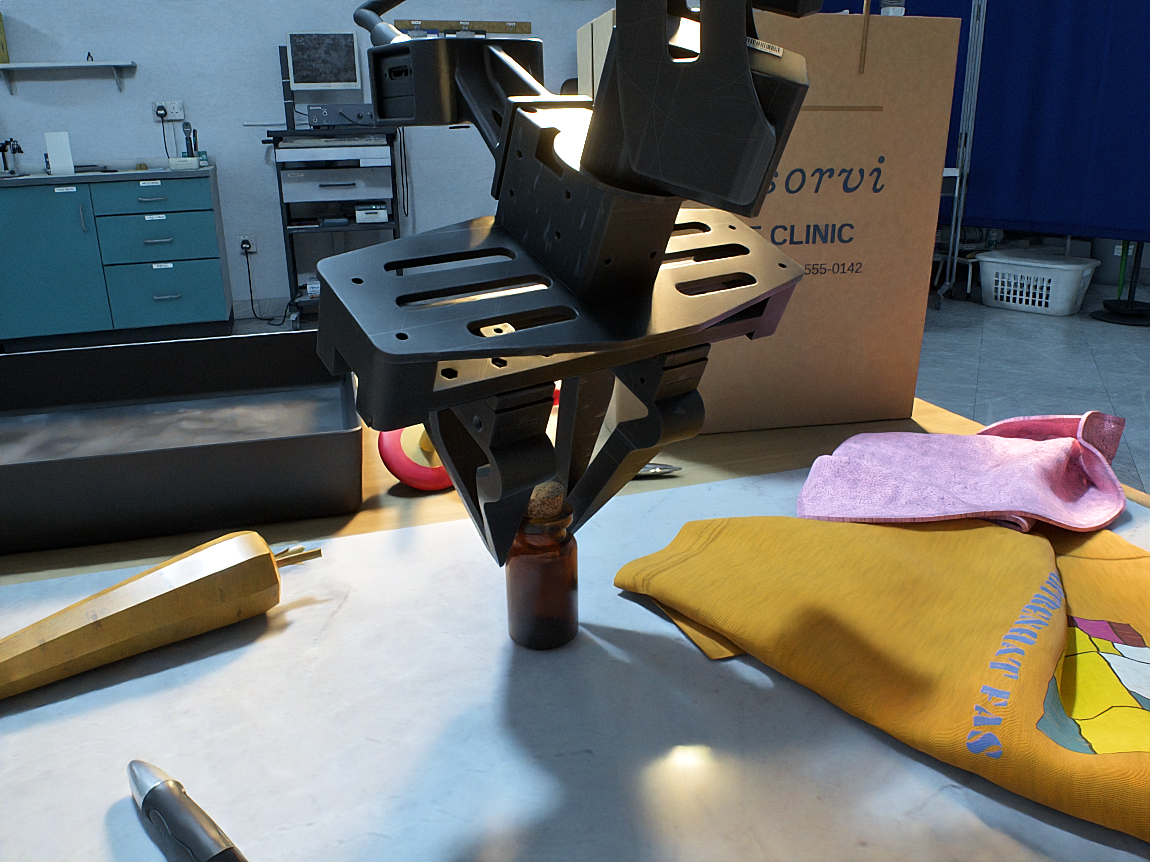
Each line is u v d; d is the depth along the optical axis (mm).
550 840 223
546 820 230
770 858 216
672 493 438
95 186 3739
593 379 302
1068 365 3505
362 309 206
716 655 299
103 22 4012
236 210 4464
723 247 280
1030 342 3887
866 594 316
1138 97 3814
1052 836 219
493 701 280
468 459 281
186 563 310
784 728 264
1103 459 412
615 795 239
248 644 312
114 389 582
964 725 242
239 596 313
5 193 3632
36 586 353
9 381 563
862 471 400
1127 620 312
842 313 513
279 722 270
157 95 4183
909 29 463
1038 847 216
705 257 294
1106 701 257
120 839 223
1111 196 4000
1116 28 3818
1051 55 4041
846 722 266
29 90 3999
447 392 216
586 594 344
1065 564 354
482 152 4774
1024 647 263
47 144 3719
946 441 452
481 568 366
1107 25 3842
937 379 3330
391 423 211
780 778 244
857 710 263
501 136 244
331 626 324
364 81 4469
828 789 239
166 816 217
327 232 4643
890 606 312
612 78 199
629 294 241
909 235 504
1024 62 4157
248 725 269
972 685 256
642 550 379
